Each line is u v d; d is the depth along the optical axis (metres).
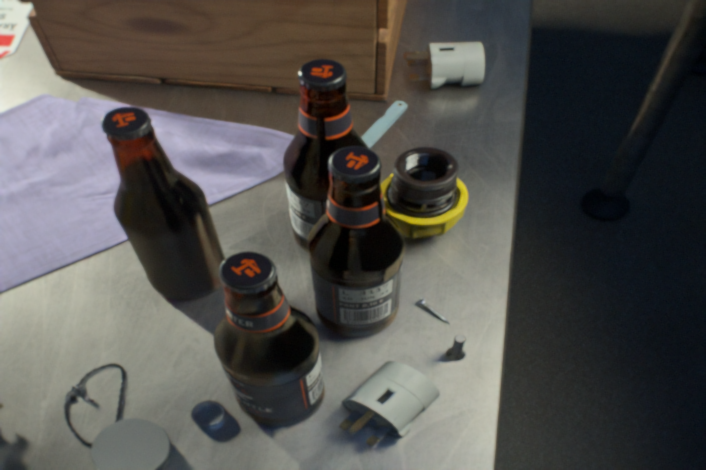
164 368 0.663
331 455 0.621
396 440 0.627
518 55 0.860
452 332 0.678
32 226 0.743
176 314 0.691
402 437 0.611
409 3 0.908
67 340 0.679
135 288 0.706
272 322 0.489
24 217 0.749
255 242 0.731
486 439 0.626
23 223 0.745
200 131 0.805
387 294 0.616
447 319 0.685
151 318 0.689
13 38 0.885
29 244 0.732
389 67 0.801
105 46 0.800
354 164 0.495
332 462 0.618
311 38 0.756
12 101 0.833
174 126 0.809
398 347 0.671
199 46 0.784
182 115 0.817
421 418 0.636
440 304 0.693
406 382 0.608
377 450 0.622
